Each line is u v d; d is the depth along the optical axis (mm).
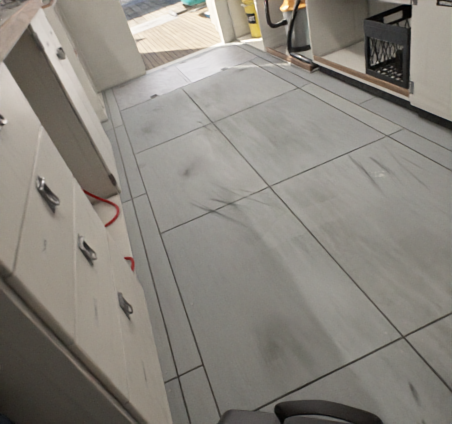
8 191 545
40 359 527
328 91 2237
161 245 1549
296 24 2753
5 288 457
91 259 787
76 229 795
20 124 731
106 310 757
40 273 531
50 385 561
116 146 2448
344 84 2251
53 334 528
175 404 1016
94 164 1658
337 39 2413
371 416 562
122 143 2459
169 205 1759
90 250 809
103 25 3249
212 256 1419
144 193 1903
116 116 2885
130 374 731
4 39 829
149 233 1634
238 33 3601
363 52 2312
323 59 2319
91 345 601
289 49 2807
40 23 1562
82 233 827
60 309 545
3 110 671
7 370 519
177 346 1155
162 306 1295
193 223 1605
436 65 1480
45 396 570
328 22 2336
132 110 2893
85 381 580
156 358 1005
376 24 1825
